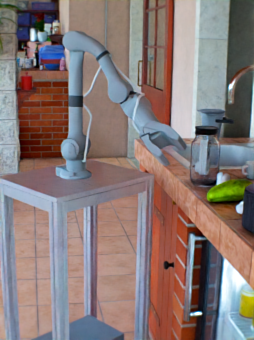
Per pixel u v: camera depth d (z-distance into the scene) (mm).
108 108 6086
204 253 1671
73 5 5742
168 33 4067
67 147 1704
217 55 3497
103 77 5991
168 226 2006
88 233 2067
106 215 4119
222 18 3442
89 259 2089
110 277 3020
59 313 1614
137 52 5887
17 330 1879
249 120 4077
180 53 3915
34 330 2422
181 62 3896
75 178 1733
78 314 2587
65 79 5931
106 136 6160
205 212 1420
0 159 4568
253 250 1110
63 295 1620
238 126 4072
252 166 1679
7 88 4440
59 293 1599
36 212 4154
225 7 3428
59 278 1588
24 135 5997
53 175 1783
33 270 3086
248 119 4073
